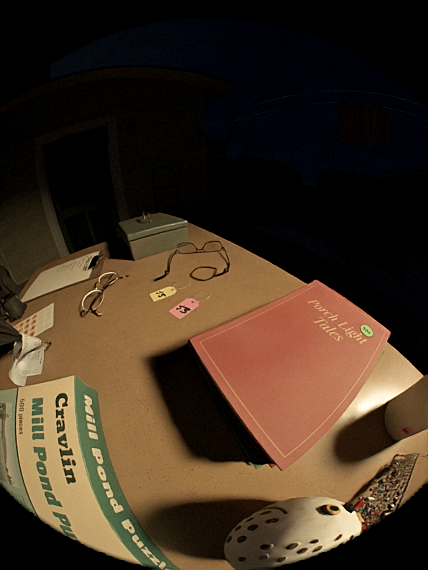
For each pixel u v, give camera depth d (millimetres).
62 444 69
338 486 57
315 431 82
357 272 1790
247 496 74
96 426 116
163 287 337
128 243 423
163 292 323
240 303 291
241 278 354
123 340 231
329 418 87
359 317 167
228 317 266
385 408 110
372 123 305
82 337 231
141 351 216
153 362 203
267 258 2055
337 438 106
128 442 118
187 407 157
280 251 2237
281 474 89
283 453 74
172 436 130
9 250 1236
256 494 75
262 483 85
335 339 147
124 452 108
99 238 2048
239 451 116
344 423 117
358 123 379
